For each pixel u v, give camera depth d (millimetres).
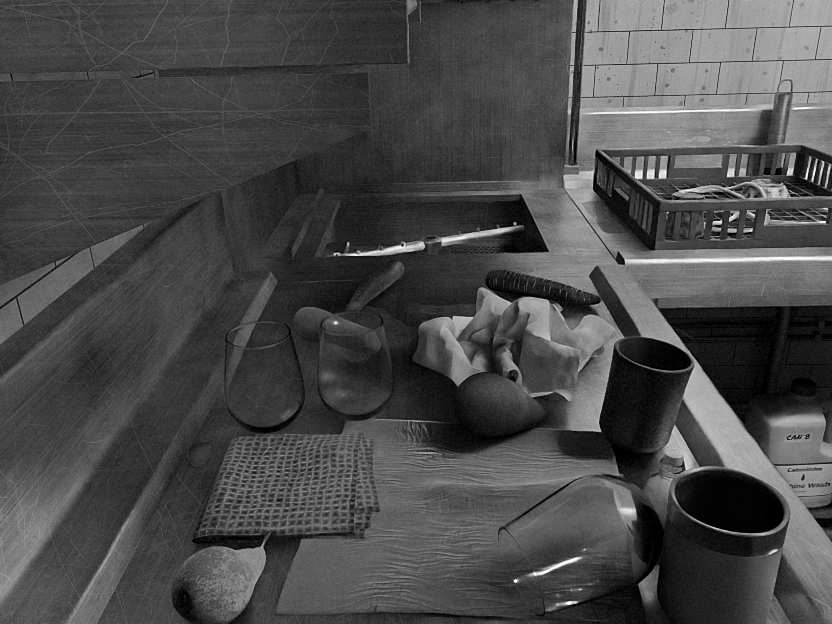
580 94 1732
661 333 973
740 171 1835
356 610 567
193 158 366
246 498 682
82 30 338
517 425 758
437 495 692
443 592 583
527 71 1693
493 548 628
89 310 723
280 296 1182
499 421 742
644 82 1796
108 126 360
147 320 867
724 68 1781
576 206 1655
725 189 1662
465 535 644
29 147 365
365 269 1292
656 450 738
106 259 818
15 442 590
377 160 1780
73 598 561
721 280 1255
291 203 1731
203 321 1046
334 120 358
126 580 605
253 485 701
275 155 365
